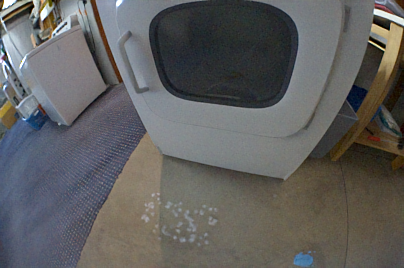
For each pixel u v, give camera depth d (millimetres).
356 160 632
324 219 477
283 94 293
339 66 204
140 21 237
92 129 1062
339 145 614
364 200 452
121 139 944
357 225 383
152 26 253
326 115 308
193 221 578
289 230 491
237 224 551
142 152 858
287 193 609
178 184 705
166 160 806
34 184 693
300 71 232
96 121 1131
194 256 473
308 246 417
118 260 444
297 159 482
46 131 1188
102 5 228
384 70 229
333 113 293
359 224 380
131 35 269
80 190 686
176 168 768
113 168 788
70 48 893
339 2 93
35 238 390
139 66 338
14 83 989
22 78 1059
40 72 674
